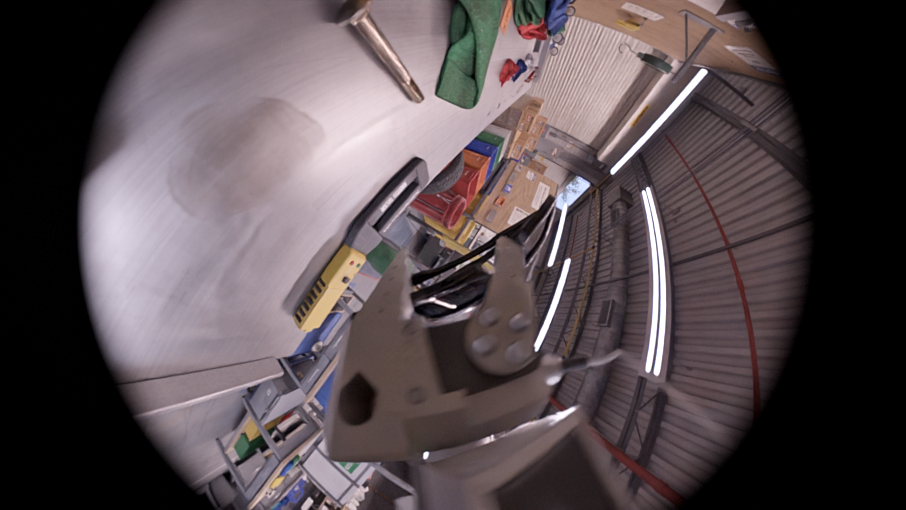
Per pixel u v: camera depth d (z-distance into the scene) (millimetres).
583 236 3706
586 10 679
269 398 614
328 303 232
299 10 51
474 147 1988
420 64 181
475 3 133
